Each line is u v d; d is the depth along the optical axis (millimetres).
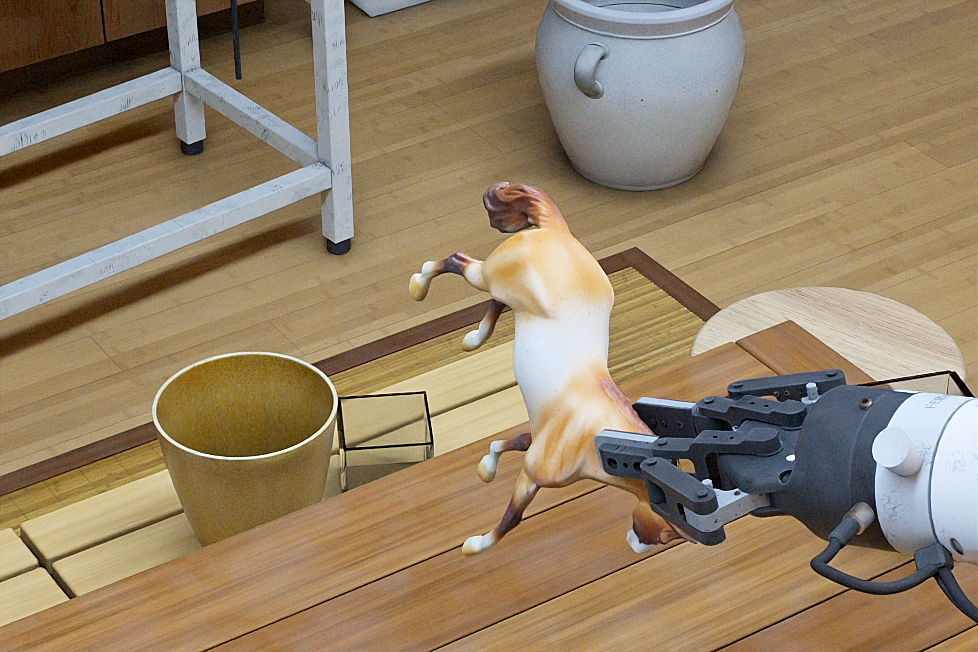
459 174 3500
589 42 3322
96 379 3085
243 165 3526
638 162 3405
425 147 3565
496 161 3530
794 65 3767
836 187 3463
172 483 2191
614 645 1550
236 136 3596
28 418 3017
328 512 1664
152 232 3116
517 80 3733
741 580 1602
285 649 1550
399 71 3760
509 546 1633
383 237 3360
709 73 3337
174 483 2019
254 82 3734
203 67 3776
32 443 2974
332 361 3113
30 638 1560
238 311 3211
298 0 3964
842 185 3467
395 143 3576
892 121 3619
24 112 3661
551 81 3387
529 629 1563
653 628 1563
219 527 2014
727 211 3411
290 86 3723
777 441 1188
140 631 1564
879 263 3296
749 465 1184
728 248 3331
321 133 3233
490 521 1655
